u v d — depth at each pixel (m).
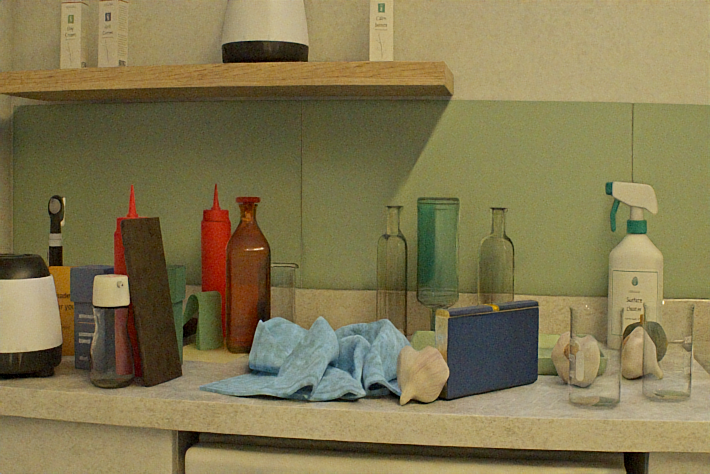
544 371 1.409
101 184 1.866
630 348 1.360
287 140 1.806
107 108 1.859
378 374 1.254
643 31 1.703
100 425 1.268
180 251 1.846
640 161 1.708
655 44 1.700
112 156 1.861
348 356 1.350
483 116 1.749
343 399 1.251
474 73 1.753
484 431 1.170
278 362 1.358
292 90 1.682
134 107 1.850
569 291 1.736
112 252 1.867
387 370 1.321
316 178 1.800
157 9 1.840
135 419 1.238
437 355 1.222
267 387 1.247
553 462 1.192
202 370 1.423
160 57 1.843
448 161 1.762
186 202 1.840
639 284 1.601
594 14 1.715
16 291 1.311
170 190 1.844
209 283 1.713
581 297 1.721
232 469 1.226
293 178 1.807
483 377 1.283
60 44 1.874
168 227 1.848
